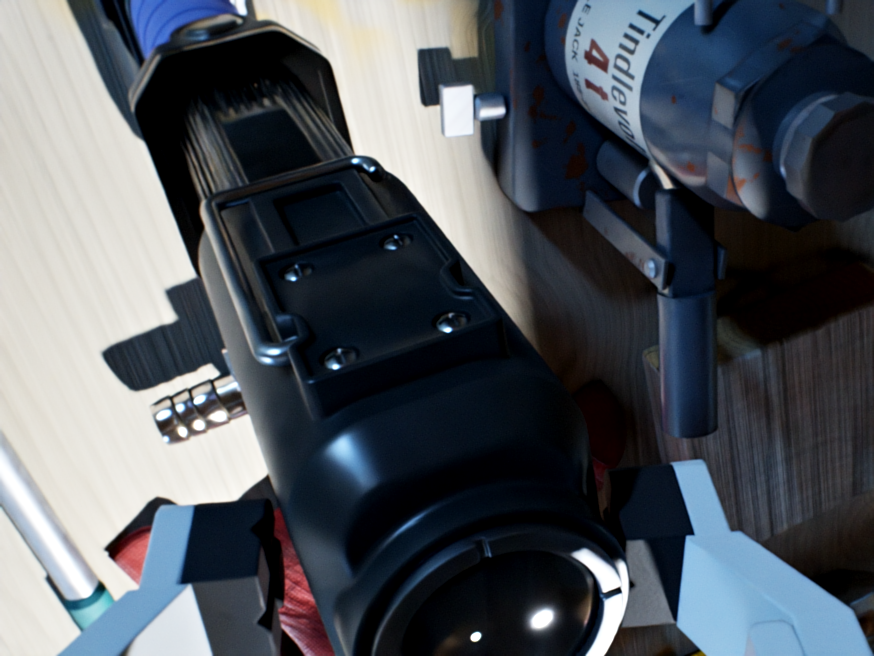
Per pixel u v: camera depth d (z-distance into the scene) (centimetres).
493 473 13.3
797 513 64.5
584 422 14.3
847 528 74.0
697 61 35.0
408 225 16.0
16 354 44.5
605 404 58.3
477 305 14.0
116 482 49.4
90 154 41.7
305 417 13.5
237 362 15.9
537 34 44.3
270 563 15.4
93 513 49.7
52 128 40.6
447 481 13.1
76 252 43.3
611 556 14.2
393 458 12.9
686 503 15.1
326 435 13.0
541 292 53.6
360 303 14.4
